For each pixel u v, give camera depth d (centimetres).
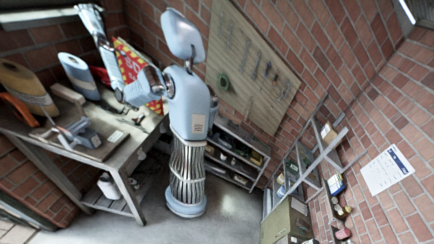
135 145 99.4
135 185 138.5
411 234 93.2
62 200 111.3
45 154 86.0
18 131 69.4
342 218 142.9
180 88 81.2
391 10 118.6
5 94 63.1
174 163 126.2
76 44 93.0
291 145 216.9
